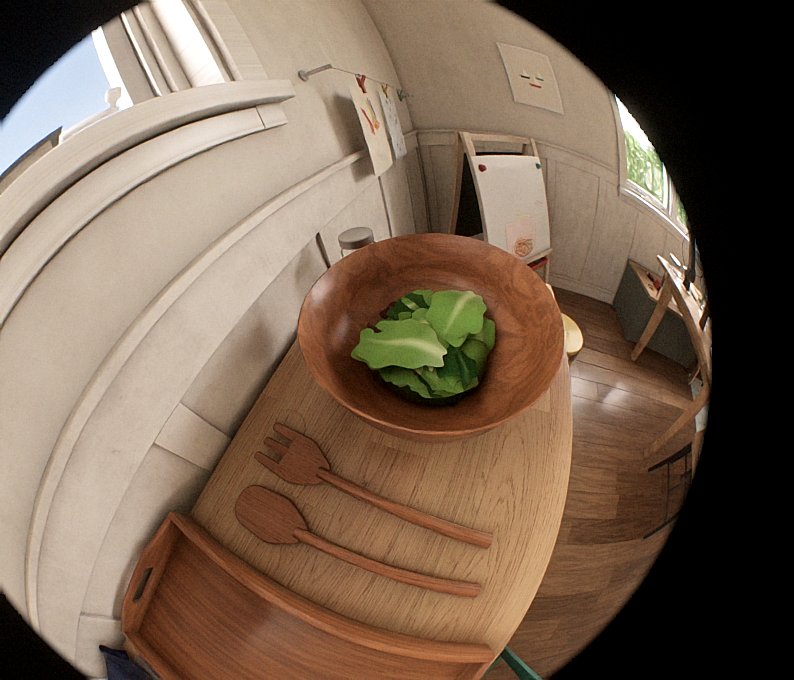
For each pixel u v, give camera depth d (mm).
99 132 82
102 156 104
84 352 167
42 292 116
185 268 242
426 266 350
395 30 399
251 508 258
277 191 341
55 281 126
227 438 345
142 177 159
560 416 200
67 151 67
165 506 263
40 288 113
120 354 185
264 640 141
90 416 170
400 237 332
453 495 209
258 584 175
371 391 296
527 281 223
